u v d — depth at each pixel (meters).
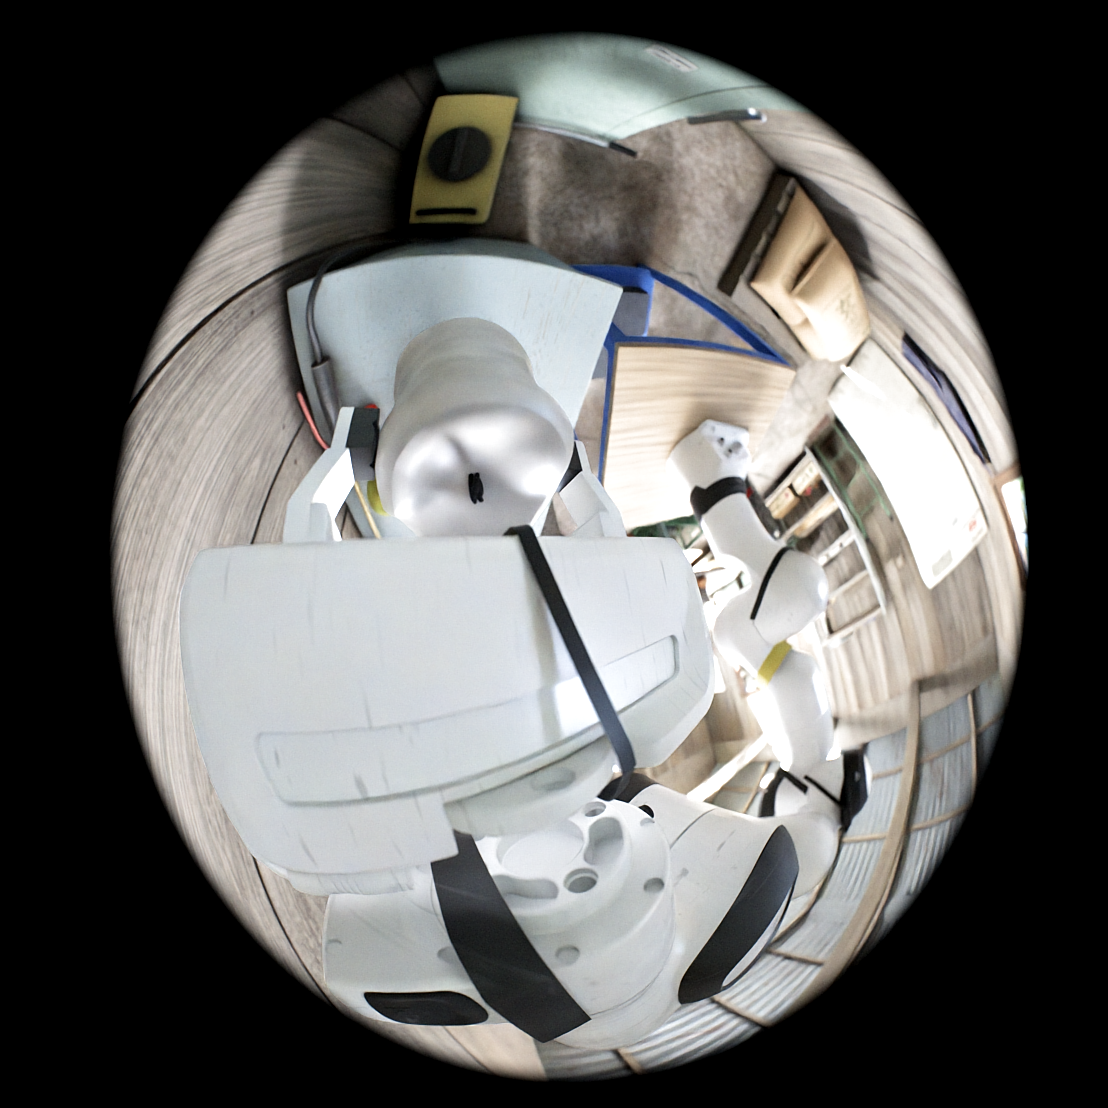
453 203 0.259
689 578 0.119
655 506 0.671
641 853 0.057
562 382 0.324
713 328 0.992
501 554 0.070
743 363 0.346
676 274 0.763
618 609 0.089
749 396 0.410
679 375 0.363
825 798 0.171
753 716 2.904
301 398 0.184
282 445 0.176
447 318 0.213
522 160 0.324
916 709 0.571
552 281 0.210
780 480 2.394
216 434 0.065
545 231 0.583
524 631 0.068
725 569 1.586
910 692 0.829
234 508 0.105
